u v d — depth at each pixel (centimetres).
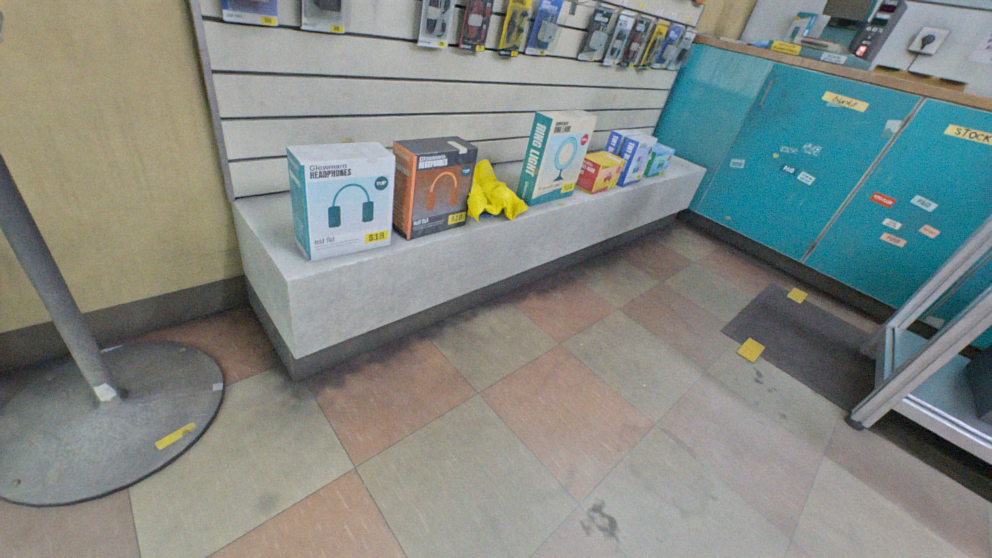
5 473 62.4
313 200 67.9
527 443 85.3
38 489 61.6
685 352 119.9
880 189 145.1
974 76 156.4
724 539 76.5
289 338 78.5
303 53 79.9
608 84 151.8
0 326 72.9
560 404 95.4
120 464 66.3
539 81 127.1
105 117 67.5
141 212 77.8
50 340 79.0
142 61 66.9
